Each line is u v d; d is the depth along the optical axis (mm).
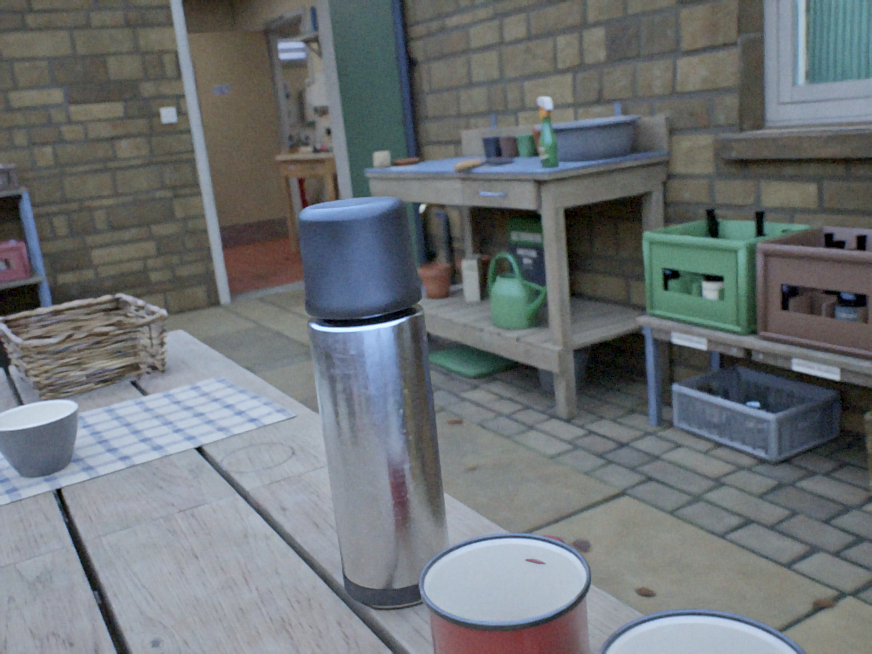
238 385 1107
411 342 531
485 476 2539
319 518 705
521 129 3602
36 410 897
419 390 541
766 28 2643
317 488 765
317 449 857
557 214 2759
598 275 3413
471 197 3101
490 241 4036
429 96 4230
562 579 465
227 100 8177
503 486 2459
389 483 540
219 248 5515
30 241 4903
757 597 1806
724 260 2415
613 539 2104
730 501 2231
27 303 4997
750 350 2826
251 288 6068
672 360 3157
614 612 534
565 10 3255
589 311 3306
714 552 1998
